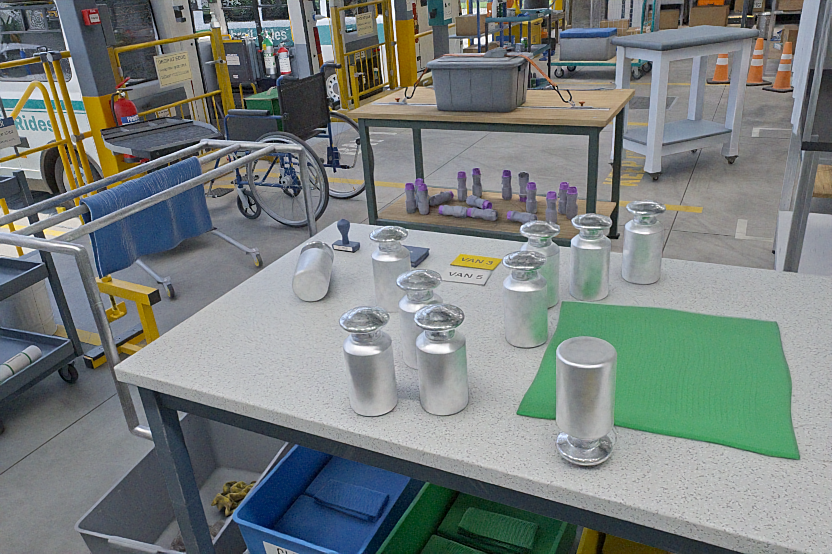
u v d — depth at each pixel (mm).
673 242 3641
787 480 828
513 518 1418
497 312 1265
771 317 1177
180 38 4953
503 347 1152
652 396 993
